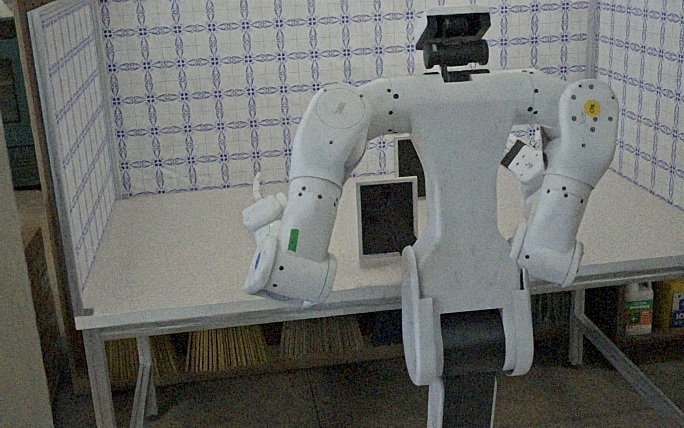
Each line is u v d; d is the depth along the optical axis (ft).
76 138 6.719
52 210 9.217
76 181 6.550
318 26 8.555
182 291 6.348
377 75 8.795
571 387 9.662
